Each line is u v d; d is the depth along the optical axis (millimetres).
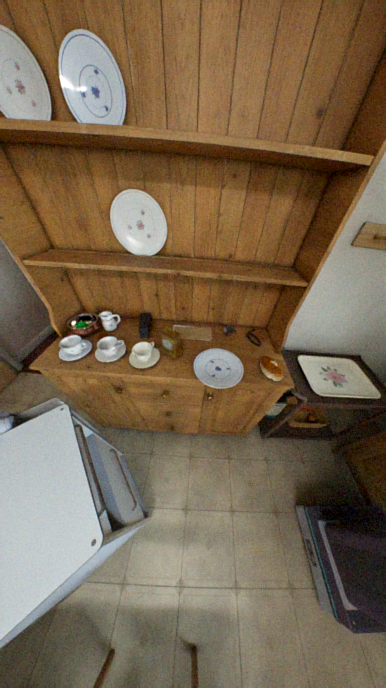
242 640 688
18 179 554
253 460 1223
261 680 624
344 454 1257
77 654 636
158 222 632
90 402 942
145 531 916
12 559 327
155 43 373
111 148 499
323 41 362
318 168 494
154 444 1255
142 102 437
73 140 435
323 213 559
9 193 533
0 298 1491
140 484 1071
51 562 329
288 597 780
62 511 387
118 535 478
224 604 755
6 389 1471
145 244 690
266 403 863
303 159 420
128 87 419
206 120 457
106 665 590
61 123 363
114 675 611
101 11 345
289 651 674
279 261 735
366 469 1029
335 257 742
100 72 400
